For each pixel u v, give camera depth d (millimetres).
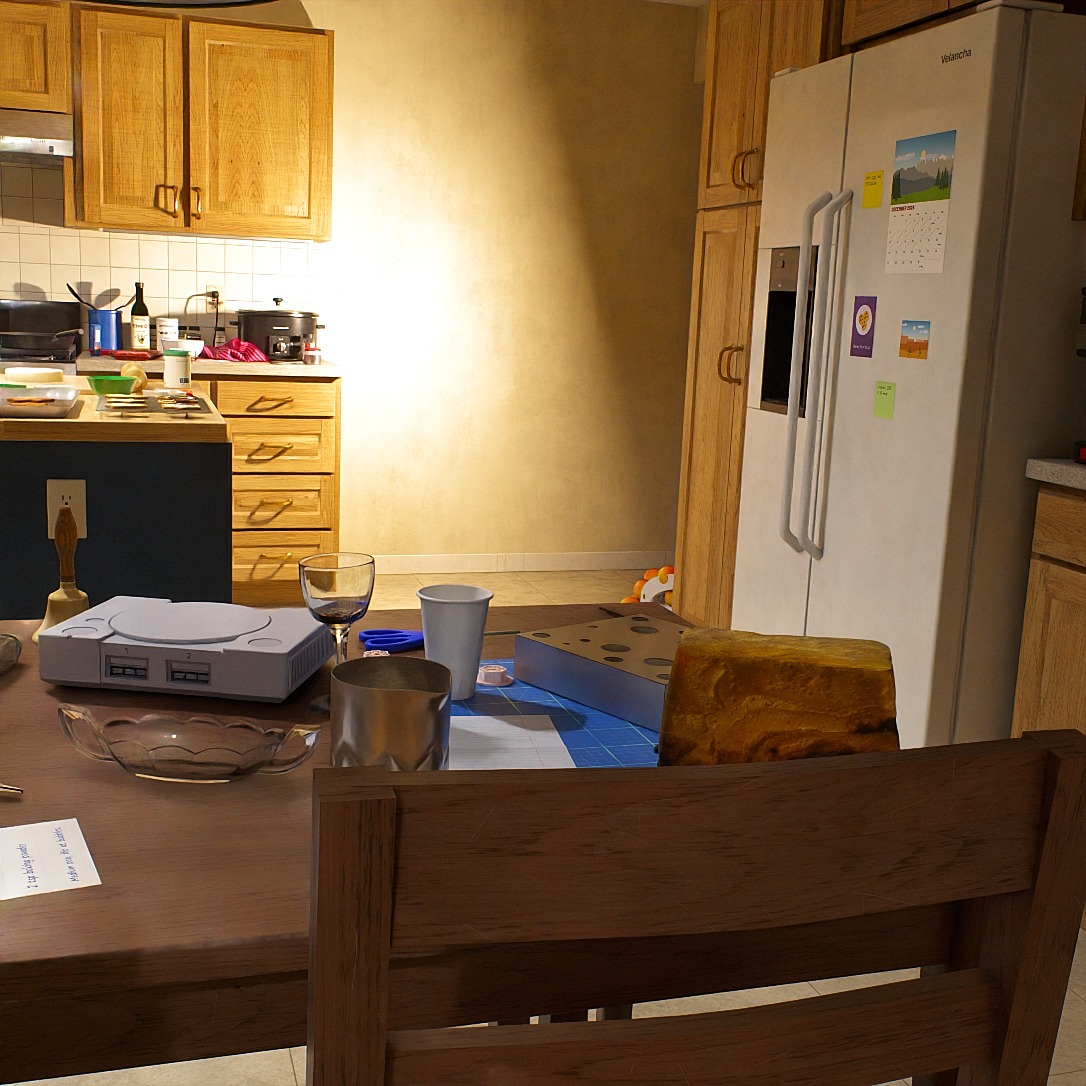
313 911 608
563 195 5493
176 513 2567
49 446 2473
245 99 4741
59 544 1521
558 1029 663
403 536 5565
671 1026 670
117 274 5021
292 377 4698
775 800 633
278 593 4907
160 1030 887
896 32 3208
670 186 5626
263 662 1315
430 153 5296
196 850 982
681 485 4176
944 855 676
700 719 1065
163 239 5047
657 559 5929
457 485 5594
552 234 5511
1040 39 2408
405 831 600
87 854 965
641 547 5907
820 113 2987
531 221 5473
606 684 1344
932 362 2582
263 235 4867
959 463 2528
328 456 4771
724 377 3810
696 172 5650
